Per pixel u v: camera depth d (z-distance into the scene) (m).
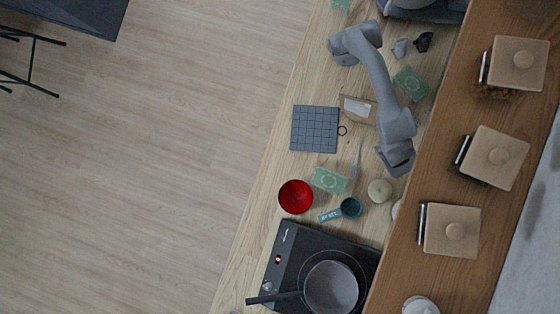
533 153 0.897
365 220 1.439
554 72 0.897
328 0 1.490
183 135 2.501
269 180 1.493
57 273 2.581
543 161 0.879
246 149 2.442
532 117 0.900
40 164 2.629
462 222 0.783
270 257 1.457
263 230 1.489
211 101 2.485
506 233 0.898
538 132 0.897
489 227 0.903
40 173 2.626
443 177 0.921
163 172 2.509
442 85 0.931
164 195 2.503
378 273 0.933
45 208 2.611
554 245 0.727
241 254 1.497
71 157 2.600
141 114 2.545
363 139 1.452
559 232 0.725
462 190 0.914
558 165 0.809
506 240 0.897
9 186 2.653
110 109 2.576
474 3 0.927
